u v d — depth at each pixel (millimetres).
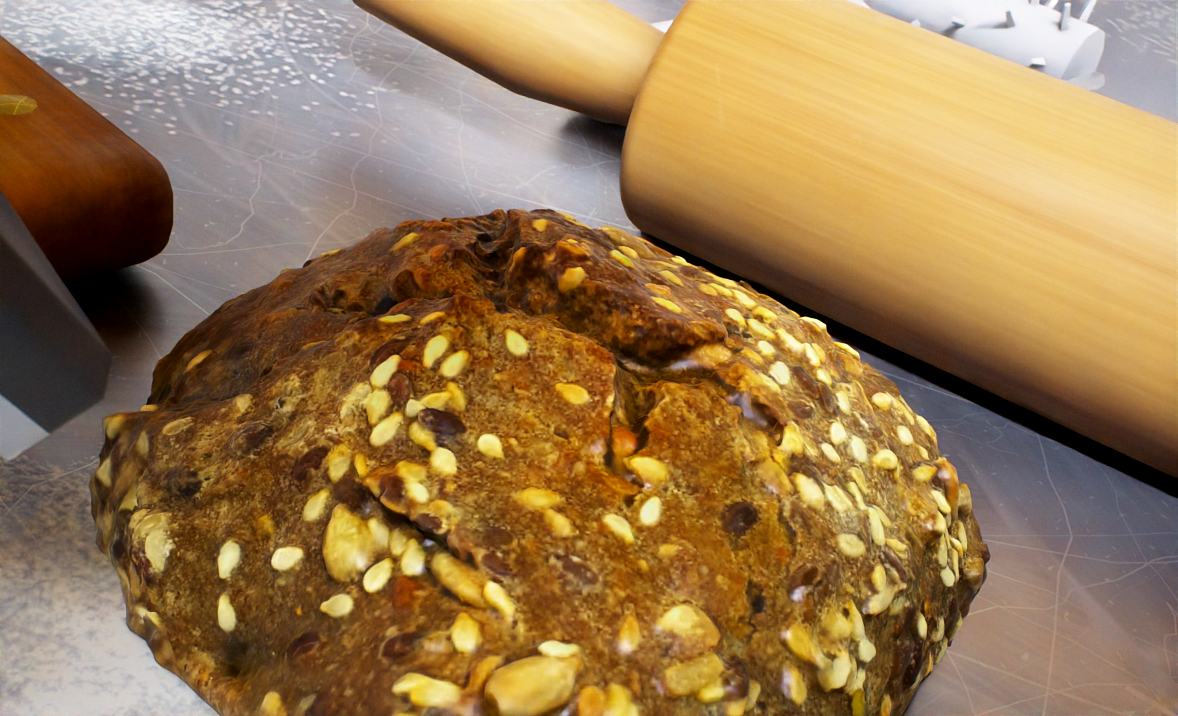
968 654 189
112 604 157
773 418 156
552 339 154
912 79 240
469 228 184
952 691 181
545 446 146
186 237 238
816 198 242
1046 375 235
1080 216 225
